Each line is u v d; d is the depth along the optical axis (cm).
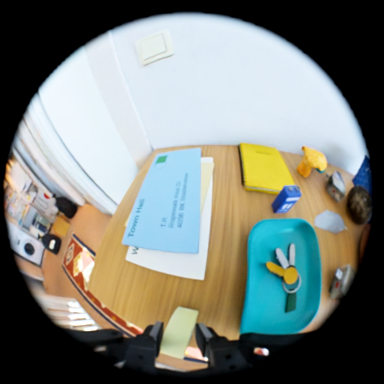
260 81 11.8
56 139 38.9
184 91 18.1
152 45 7.6
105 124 80.1
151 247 12.7
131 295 9.9
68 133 46.1
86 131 62.4
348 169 11.9
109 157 96.3
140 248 13.6
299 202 13.1
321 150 16.1
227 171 20.0
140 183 22.5
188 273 10.9
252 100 16.1
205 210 15.5
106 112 75.6
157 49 8.6
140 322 7.4
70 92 29.0
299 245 9.2
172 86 17.3
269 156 19.2
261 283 8.3
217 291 9.4
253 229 10.8
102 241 15.4
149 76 15.0
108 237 15.8
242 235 12.7
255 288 8.2
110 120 84.3
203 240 13.0
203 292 9.6
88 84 40.2
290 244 9.8
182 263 11.7
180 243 12.5
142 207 16.9
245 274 9.8
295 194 9.7
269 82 11.1
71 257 90.3
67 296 51.4
